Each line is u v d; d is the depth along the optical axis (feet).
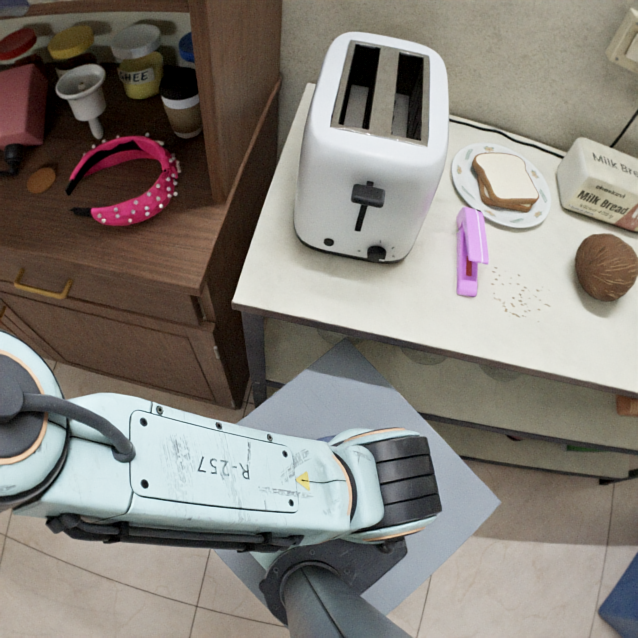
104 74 1.911
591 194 2.139
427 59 1.798
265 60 2.120
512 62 2.123
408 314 2.023
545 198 2.301
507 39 2.001
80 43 2.099
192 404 4.508
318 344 3.176
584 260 1.991
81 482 0.536
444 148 1.593
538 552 4.116
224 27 1.418
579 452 4.111
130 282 2.193
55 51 2.078
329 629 0.548
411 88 1.983
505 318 2.050
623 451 3.071
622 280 1.893
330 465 0.906
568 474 4.121
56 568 3.761
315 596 0.812
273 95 2.472
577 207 2.259
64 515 0.548
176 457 0.670
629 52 1.685
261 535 0.803
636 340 2.062
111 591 3.743
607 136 2.340
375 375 2.308
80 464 0.546
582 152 2.111
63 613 3.589
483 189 2.245
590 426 3.065
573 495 4.356
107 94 2.432
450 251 2.162
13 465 0.448
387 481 1.075
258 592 1.884
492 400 3.102
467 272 2.067
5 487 0.434
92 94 1.922
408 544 2.006
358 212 1.784
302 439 0.914
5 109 1.992
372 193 1.592
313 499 0.853
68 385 4.473
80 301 2.588
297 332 3.198
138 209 1.944
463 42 2.102
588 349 2.022
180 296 2.221
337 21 2.163
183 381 3.713
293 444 0.884
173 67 2.542
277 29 2.153
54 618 3.554
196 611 3.753
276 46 2.251
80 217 2.091
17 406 0.448
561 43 1.907
